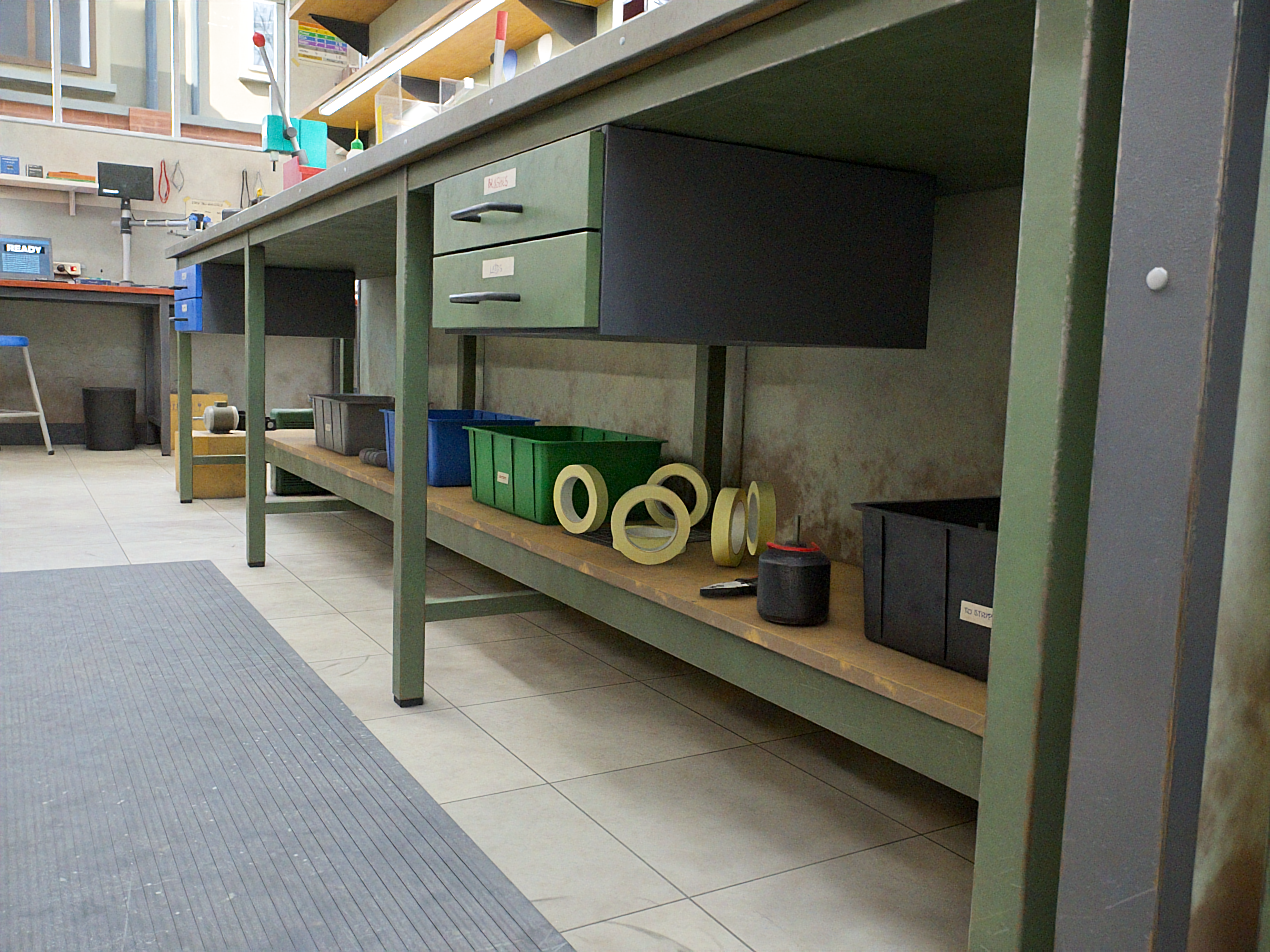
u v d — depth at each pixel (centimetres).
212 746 146.9
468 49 270.1
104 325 548.4
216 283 316.2
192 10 1288.1
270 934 100.7
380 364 372.8
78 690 167.9
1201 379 50.5
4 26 826.4
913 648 112.3
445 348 318.3
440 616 168.3
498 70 183.8
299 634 206.1
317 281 330.8
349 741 150.3
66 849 116.1
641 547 159.4
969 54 78.5
